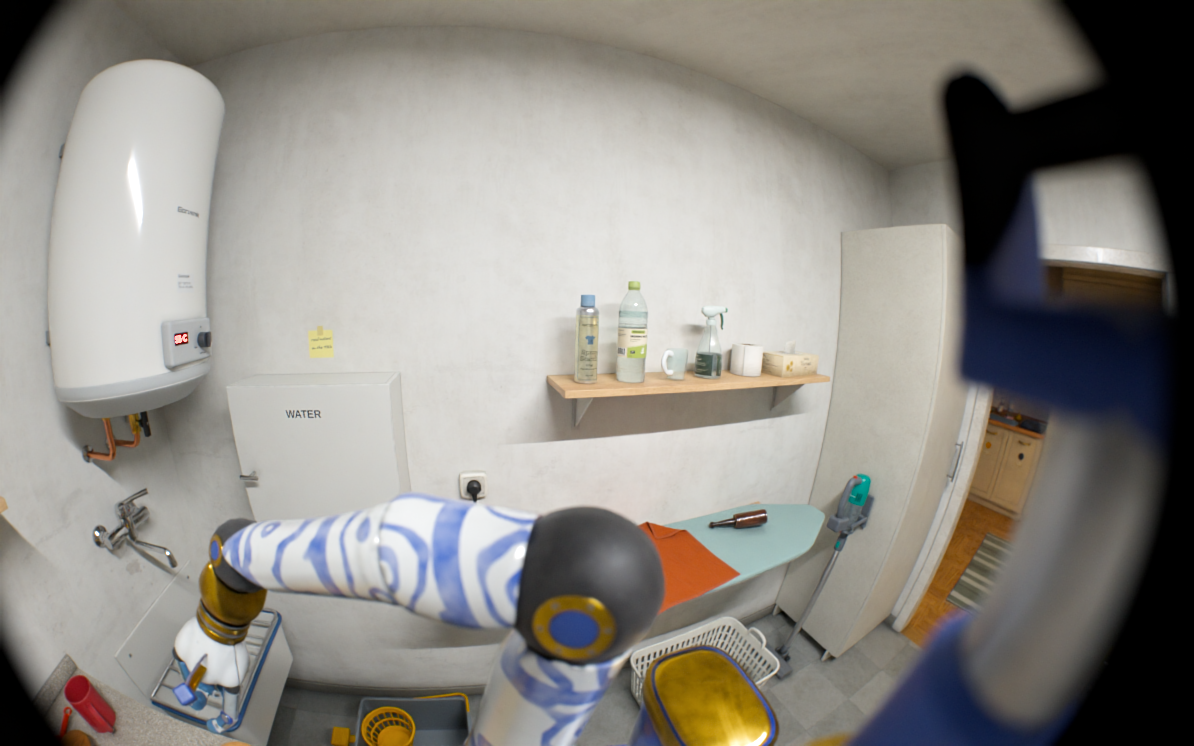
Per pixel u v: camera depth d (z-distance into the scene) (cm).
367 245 88.4
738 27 73.1
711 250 113.6
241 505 88.2
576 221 101.4
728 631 153.4
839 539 120.1
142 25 27.9
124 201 32.0
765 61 86.3
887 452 110.2
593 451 114.6
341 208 84.6
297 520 23.2
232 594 21.9
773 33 71.1
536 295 102.2
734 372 113.3
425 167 88.5
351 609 103.1
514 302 101.0
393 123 83.6
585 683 15.9
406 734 87.6
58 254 23.4
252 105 69.5
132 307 37.9
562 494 114.6
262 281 81.6
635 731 27.1
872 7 44.1
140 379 40.4
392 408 83.4
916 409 98.2
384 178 86.2
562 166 97.5
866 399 122.2
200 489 83.2
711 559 100.4
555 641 15.5
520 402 106.2
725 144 108.8
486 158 92.1
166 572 62.4
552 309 104.0
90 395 31.3
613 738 101.1
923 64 53.7
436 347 97.8
